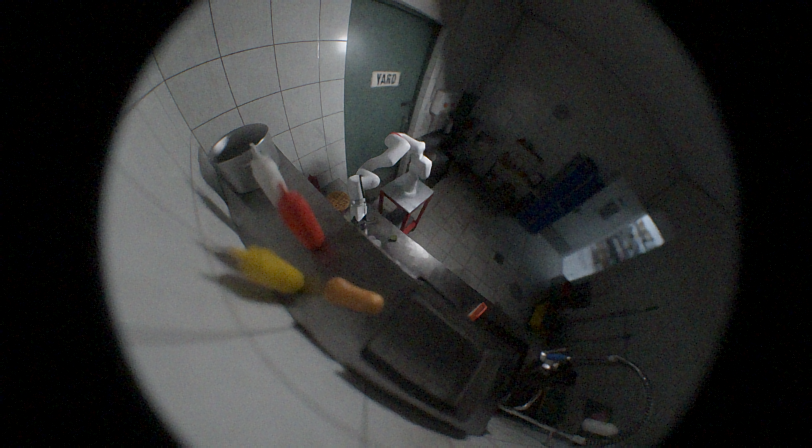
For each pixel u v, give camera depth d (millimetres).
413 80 1081
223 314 96
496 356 313
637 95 635
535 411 626
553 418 574
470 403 240
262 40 189
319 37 329
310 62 397
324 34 331
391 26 537
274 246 321
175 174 93
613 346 900
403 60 833
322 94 571
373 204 2154
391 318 334
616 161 1386
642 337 631
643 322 709
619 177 1416
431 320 357
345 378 217
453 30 725
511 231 2760
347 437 85
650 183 1085
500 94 1951
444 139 1882
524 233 2870
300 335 234
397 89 1047
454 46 894
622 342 825
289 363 139
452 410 238
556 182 2038
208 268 113
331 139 841
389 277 384
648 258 985
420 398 223
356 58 600
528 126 2045
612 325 1077
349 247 389
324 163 931
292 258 326
